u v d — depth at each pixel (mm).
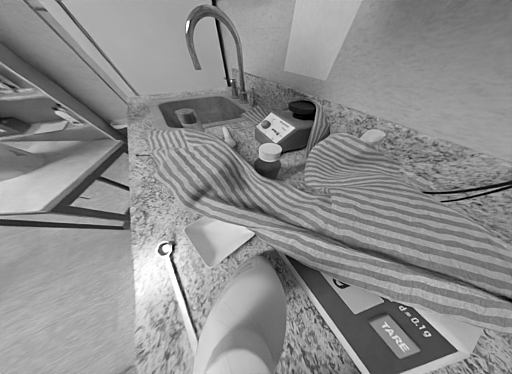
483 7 164
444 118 232
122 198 1173
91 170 403
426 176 278
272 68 494
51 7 414
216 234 201
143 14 494
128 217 512
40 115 1212
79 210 369
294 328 139
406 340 106
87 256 867
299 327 139
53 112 1231
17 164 360
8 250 880
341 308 127
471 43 181
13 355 599
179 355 126
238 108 581
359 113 319
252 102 514
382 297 122
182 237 198
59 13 427
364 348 112
